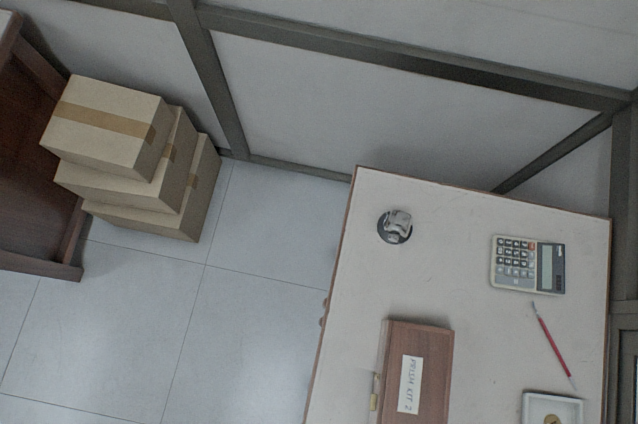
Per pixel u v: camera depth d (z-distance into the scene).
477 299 0.863
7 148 1.246
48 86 1.306
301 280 1.748
